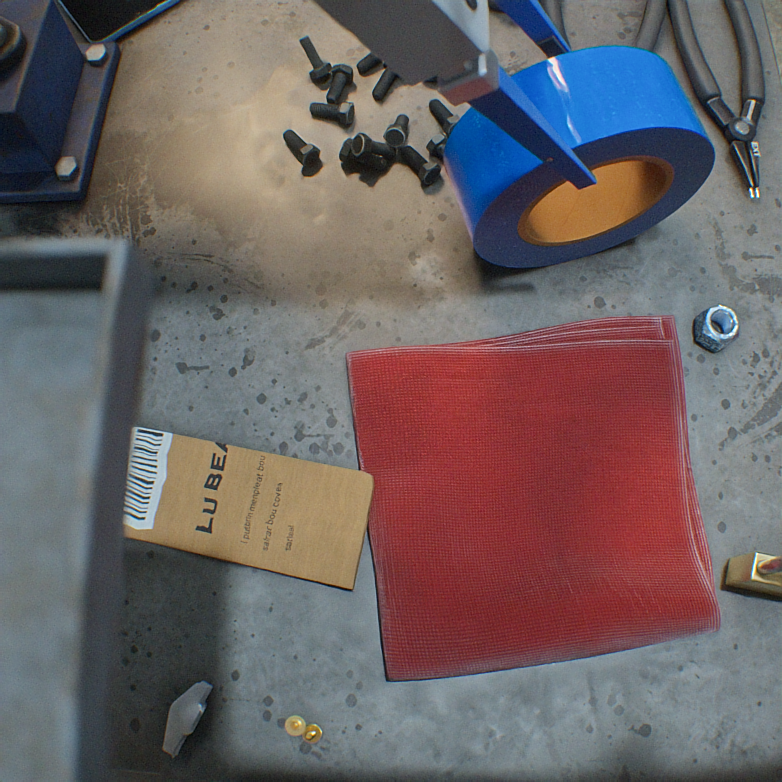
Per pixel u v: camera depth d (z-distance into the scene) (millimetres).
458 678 399
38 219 470
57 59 448
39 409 137
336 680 398
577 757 387
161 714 392
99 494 121
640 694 396
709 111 492
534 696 396
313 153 469
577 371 435
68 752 107
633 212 425
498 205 370
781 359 446
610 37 508
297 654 402
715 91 481
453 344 443
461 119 376
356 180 475
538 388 432
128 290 131
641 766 385
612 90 341
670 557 404
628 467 421
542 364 436
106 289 127
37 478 133
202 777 384
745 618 406
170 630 404
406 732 391
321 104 481
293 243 464
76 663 111
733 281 459
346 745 389
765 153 484
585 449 425
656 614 384
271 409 437
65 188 462
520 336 445
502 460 424
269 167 478
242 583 412
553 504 417
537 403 430
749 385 441
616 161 360
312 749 389
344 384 441
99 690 119
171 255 462
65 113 470
